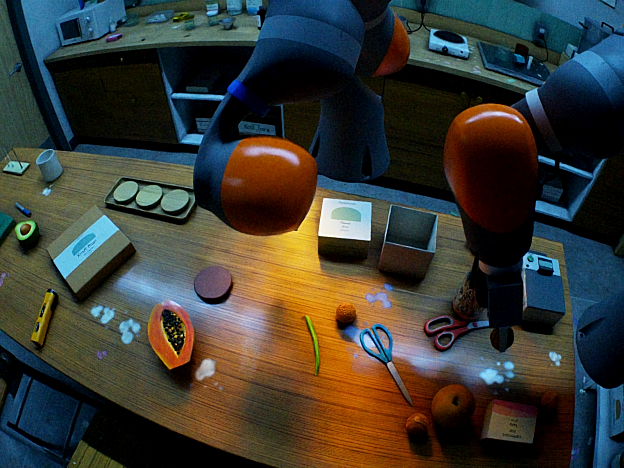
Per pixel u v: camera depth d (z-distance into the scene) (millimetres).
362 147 977
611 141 317
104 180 1081
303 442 631
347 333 769
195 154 2587
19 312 780
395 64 789
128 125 2469
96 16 1949
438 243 908
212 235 933
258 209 425
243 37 1775
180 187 1019
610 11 1291
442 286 832
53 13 1941
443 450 605
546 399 612
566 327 743
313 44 397
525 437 560
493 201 400
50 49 2089
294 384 703
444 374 703
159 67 2029
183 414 659
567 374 669
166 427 640
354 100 897
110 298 819
